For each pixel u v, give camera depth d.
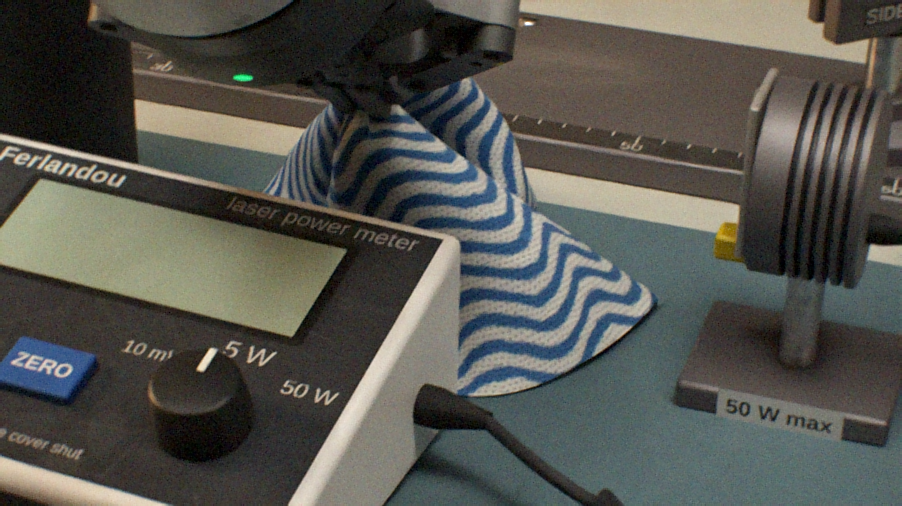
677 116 0.805
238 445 0.552
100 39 0.709
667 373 0.667
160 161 0.793
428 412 0.596
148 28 0.468
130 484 0.546
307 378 0.569
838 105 0.614
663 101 0.817
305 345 0.579
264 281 0.599
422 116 0.709
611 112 0.807
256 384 0.569
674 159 0.773
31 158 0.650
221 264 0.606
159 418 0.545
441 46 0.570
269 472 0.545
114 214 0.626
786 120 0.603
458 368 0.660
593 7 0.936
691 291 0.713
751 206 0.604
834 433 0.635
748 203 0.604
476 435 0.634
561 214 0.761
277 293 0.595
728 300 0.708
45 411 0.569
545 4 0.938
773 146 0.601
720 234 0.642
